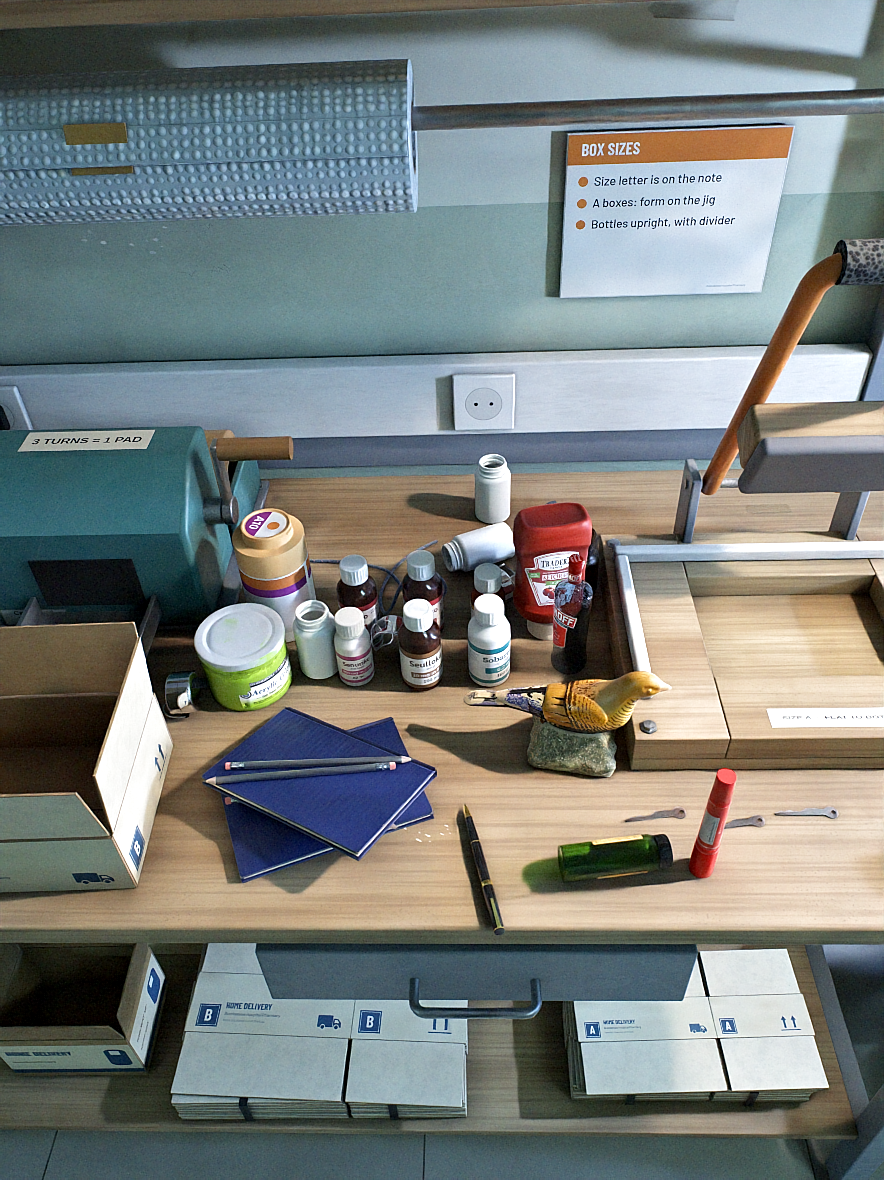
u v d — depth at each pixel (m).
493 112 0.902
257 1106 1.298
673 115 0.899
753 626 1.043
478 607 0.954
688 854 0.851
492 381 1.219
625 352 1.220
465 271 1.177
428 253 1.162
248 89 0.868
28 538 1.010
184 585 1.052
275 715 0.997
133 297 1.211
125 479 1.021
